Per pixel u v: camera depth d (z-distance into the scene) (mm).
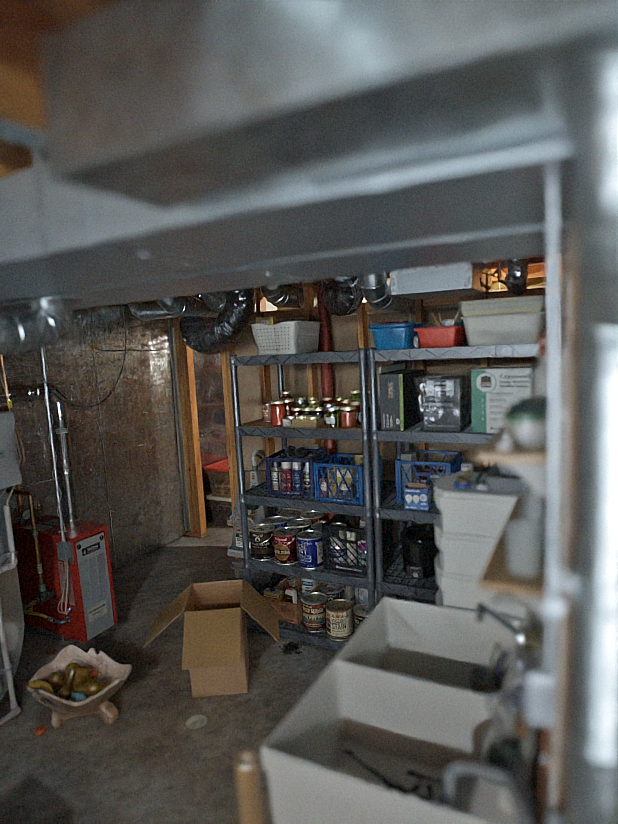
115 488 4657
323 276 1928
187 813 2116
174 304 3968
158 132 671
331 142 698
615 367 691
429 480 3025
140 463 4920
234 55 605
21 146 1445
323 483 3185
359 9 532
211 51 618
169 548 5149
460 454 3167
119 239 1130
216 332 3788
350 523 3985
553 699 944
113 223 1118
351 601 3661
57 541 3366
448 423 2789
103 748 2504
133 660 3254
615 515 715
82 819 2097
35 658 3308
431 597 2915
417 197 925
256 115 609
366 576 3130
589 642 758
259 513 4066
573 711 797
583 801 787
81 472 4337
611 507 716
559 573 892
